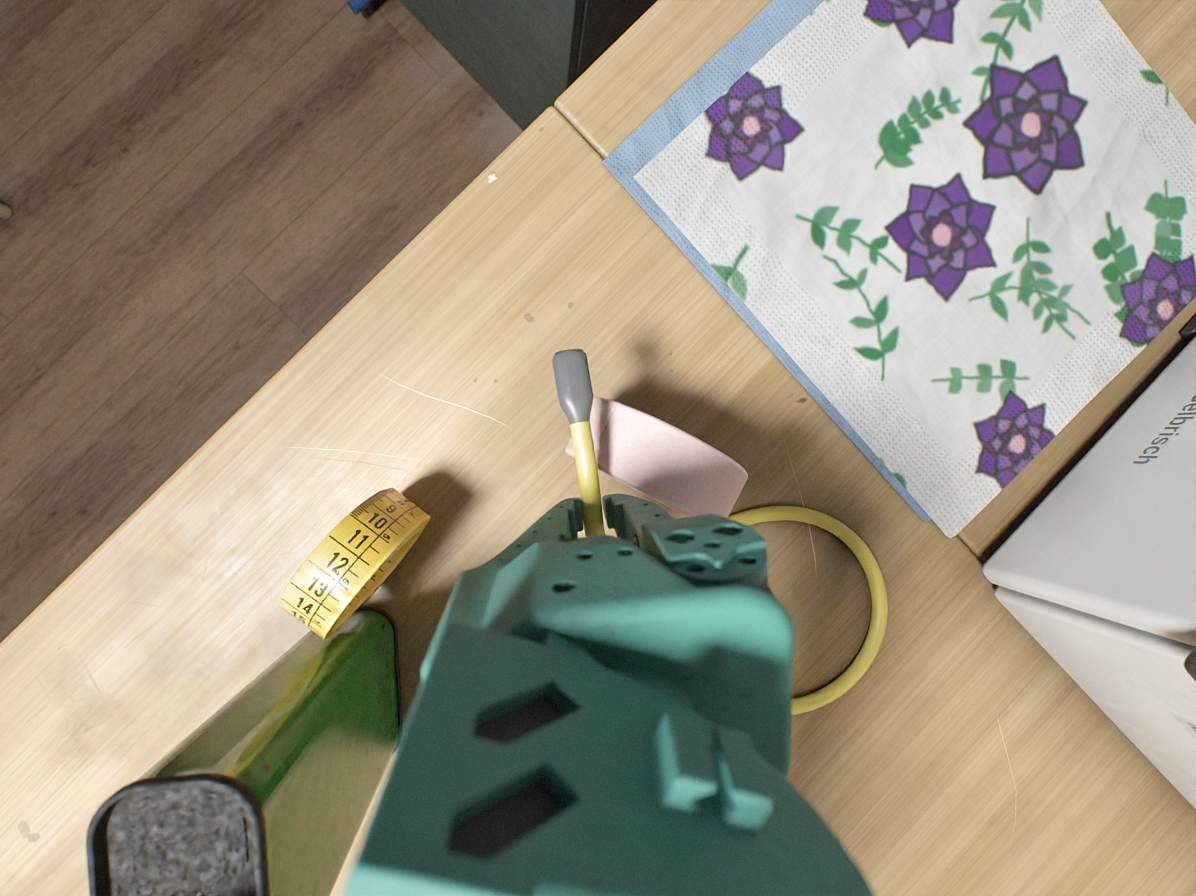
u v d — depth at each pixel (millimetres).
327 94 1080
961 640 270
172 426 1075
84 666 232
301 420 237
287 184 1079
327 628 184
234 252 1074
